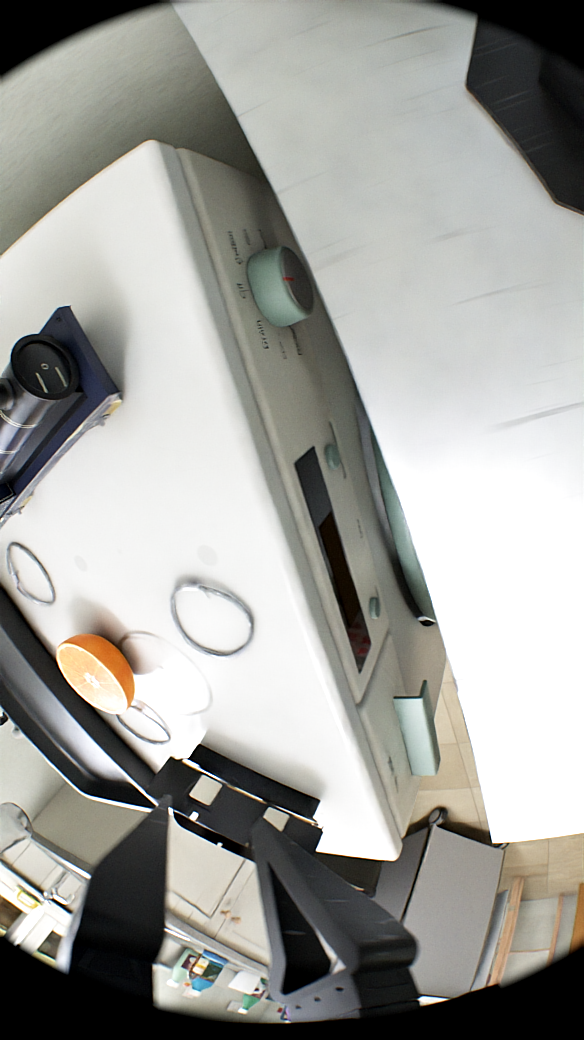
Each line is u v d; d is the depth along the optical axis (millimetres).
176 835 1122
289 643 269
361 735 305
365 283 240
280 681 286
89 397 202
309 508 274
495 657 307
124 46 242
